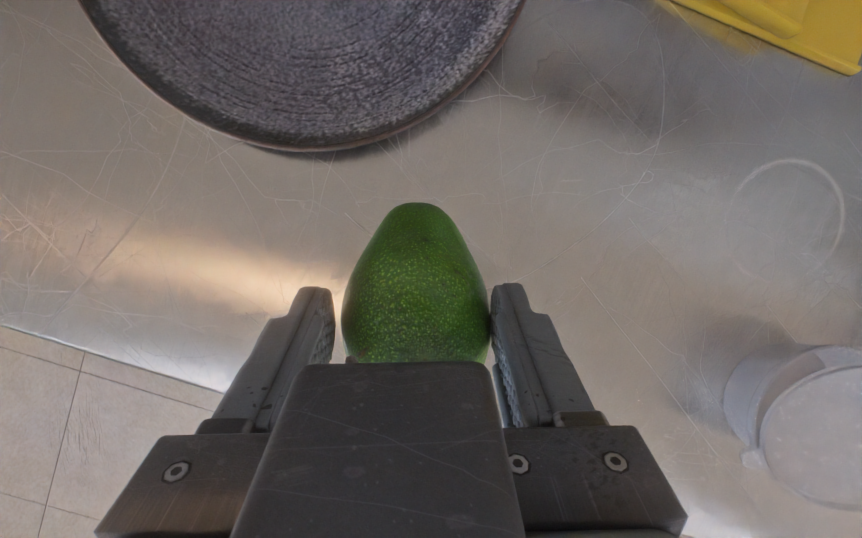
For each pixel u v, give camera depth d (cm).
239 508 6.8
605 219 22.0
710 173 21.9
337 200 21.4
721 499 24.6
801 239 22.6
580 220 22.0
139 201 21.1
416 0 19.4
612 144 21.5
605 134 21.4
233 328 22.1
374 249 16.7
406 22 19.5
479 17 19.4
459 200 21.6
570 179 21.7
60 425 115.2
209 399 115.6
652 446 23.9
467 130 21.1
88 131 20.5
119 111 20.4
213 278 21.7
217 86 19.5
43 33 19.8
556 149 21.4
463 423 5.5
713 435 24.0
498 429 5.5
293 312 13.8
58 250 21.3
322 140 19.2
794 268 22.8
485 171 21.5
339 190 21.3
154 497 7.0
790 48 20.9
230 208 21.3
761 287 22.9
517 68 20.8
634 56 20.9
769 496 24.7
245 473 7.4
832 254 22.7
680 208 22.1
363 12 19.4
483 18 19.3
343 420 5.6
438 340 14.6
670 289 22.7
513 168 21.5
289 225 21.5
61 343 22.0
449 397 6.0
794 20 19.8
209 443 7.9
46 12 19.7
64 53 20.0
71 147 20.6
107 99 20.3
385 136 19.0
